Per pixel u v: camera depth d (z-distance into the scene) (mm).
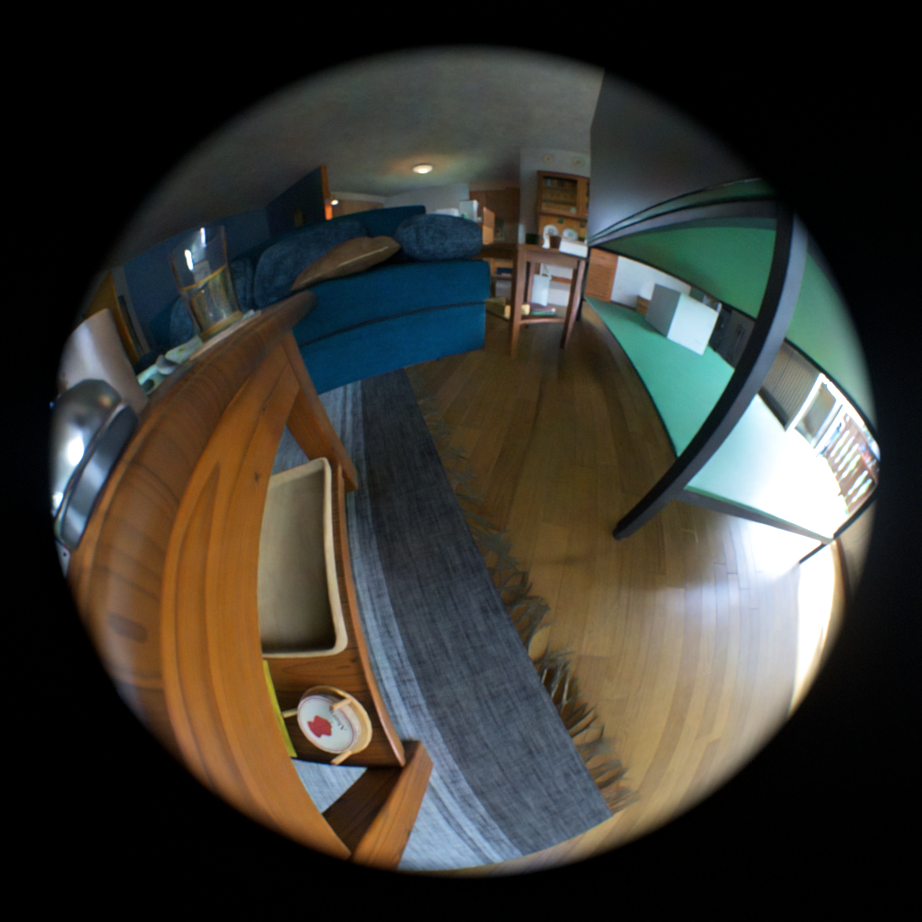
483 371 914
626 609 335
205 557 76
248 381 165
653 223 239
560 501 515
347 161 1153
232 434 135
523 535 465
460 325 874
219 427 118
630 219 338
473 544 451
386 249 507
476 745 189
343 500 449
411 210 845
